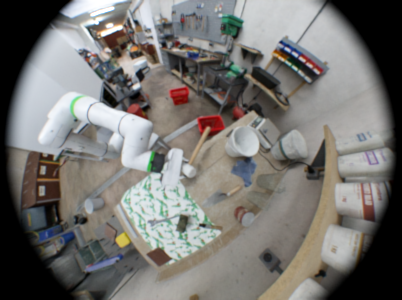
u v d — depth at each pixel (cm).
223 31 55.9
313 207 17.3
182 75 191.8
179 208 44.1
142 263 30.6
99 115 17.7
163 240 35.4
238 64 104.9
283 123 105.6
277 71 67.7
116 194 104.6
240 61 98.1
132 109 116.7
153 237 35.2
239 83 103.1
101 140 111.8
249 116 73.2
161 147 141.9
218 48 105.0
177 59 182.9
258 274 11.5
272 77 75.3
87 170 106.3
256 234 29.1
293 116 84.6
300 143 40.5
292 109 80.9
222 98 150.4
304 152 38.3
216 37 86.3
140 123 23.3
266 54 62.6
